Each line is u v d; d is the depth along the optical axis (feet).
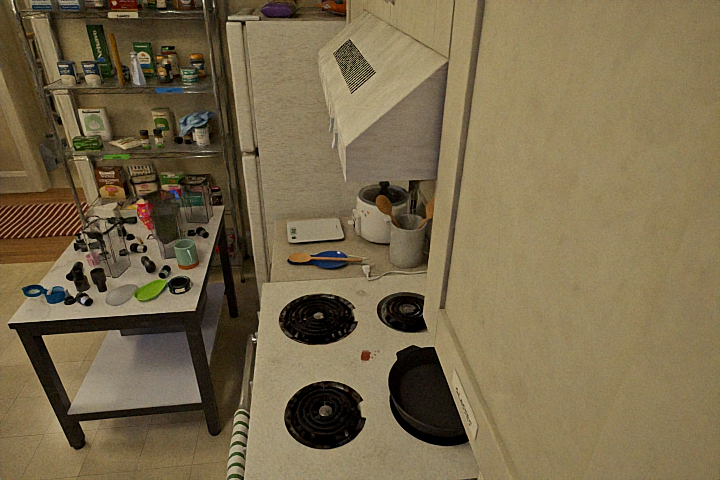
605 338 0.948
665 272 0.780
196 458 6.600
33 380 7.801
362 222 5.833
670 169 0.758
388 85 2.077
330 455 3.360
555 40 1.077
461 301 1.842
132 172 9.524
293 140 6.110
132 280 6.229
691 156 0.716
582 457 1.053
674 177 0.751
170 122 9.141
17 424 7.052
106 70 8.578
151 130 9.530
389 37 2.671
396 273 5.380
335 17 5.851
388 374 4.038
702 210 0.670
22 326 5.502
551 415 1.182
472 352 1.745
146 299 5.806
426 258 5.667
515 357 1.376
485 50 1.482
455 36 1.678
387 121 1.883
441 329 2.055
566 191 1.063
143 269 6.458
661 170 0.777
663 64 0.761
